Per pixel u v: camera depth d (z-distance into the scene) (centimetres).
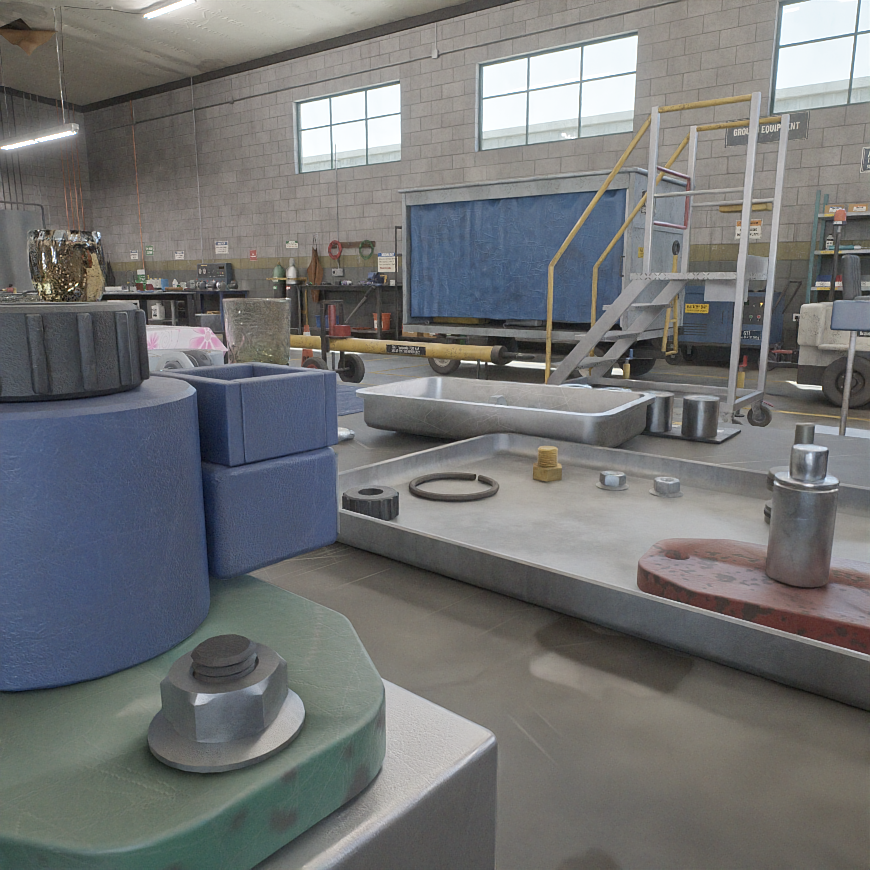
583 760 19.0
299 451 13.4
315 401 13.5
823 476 25.9
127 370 10.7
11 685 9.9
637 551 32.7
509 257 702.3
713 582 26.8
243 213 1400.5
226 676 8.7
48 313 9.8
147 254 1605.5
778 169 461.7
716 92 872.2
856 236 811.2
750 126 405.7
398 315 1215.4
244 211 1397.8
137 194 1587.0
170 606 11.0
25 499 9.5
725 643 23.2
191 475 11.4
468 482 44.0
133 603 10.4
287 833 8.6
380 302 1148.5
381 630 26.1
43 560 9.7
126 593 10.4
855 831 16.6
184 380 12.8
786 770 18.6
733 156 872.6
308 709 9.7
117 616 10.3
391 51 1138.6
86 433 9.7
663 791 17.9
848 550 32.8
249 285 1423.6
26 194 1591.4
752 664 22.7
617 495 41.3
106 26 1184.4
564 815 17.0
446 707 21.4
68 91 1547.0
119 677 10.4
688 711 21.2
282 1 1066.5
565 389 60.7
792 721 20.7
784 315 867.4
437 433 55.3
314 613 12.5
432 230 750.9
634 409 52.0
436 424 55.1
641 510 38.6
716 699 21.8
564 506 39.3
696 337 843.6
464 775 10.3
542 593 27.4
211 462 12.7
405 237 766.4
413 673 23.2
